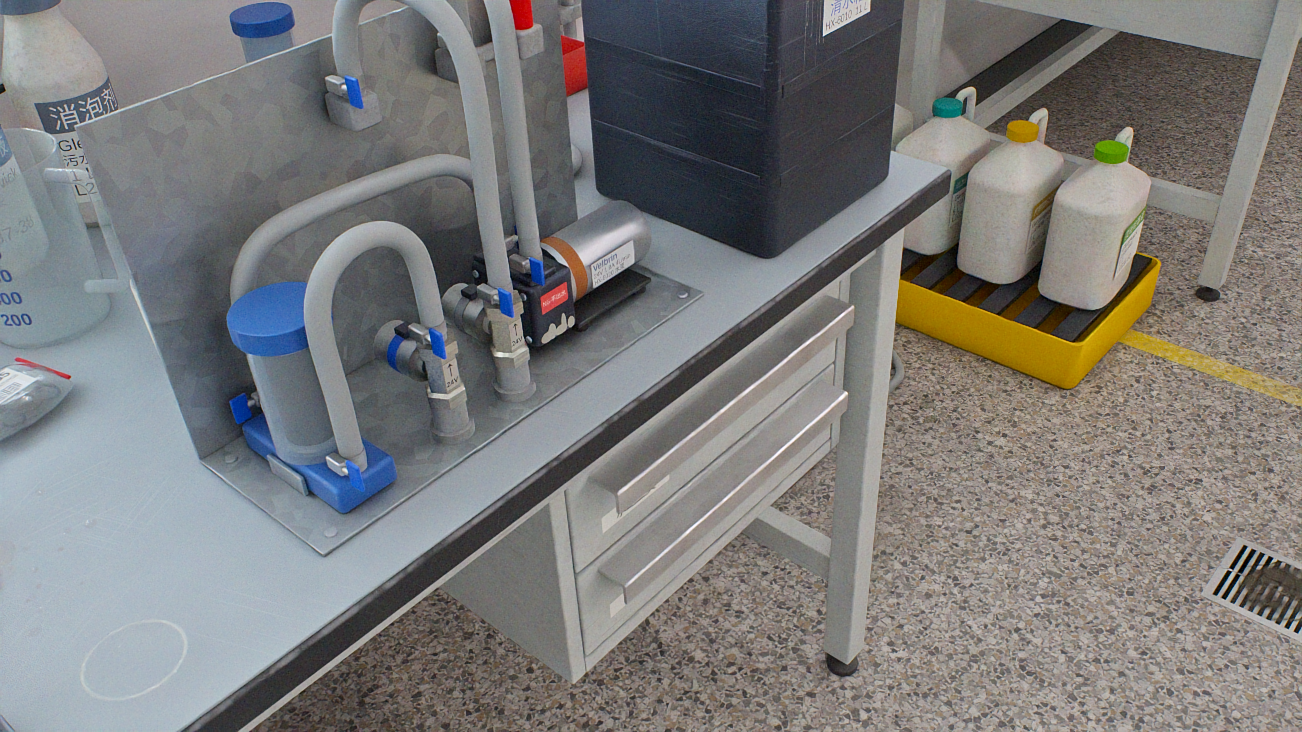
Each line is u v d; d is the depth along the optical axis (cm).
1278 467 186.6
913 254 224.8
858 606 149.1
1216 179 264.3
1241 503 180.4
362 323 89.1
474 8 86.2
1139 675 155.1
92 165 68.6
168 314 76.1
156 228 73.2
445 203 91.1
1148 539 175.0
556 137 98.0
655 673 158.5
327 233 83.5
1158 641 159.5
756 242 101.0
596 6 100.3
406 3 70.9
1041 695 153.1
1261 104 201.4
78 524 78.0
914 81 245.2
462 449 82.1
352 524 76.4
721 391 104.5
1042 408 200.9
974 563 172.4
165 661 68.2
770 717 152.0
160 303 75.4
